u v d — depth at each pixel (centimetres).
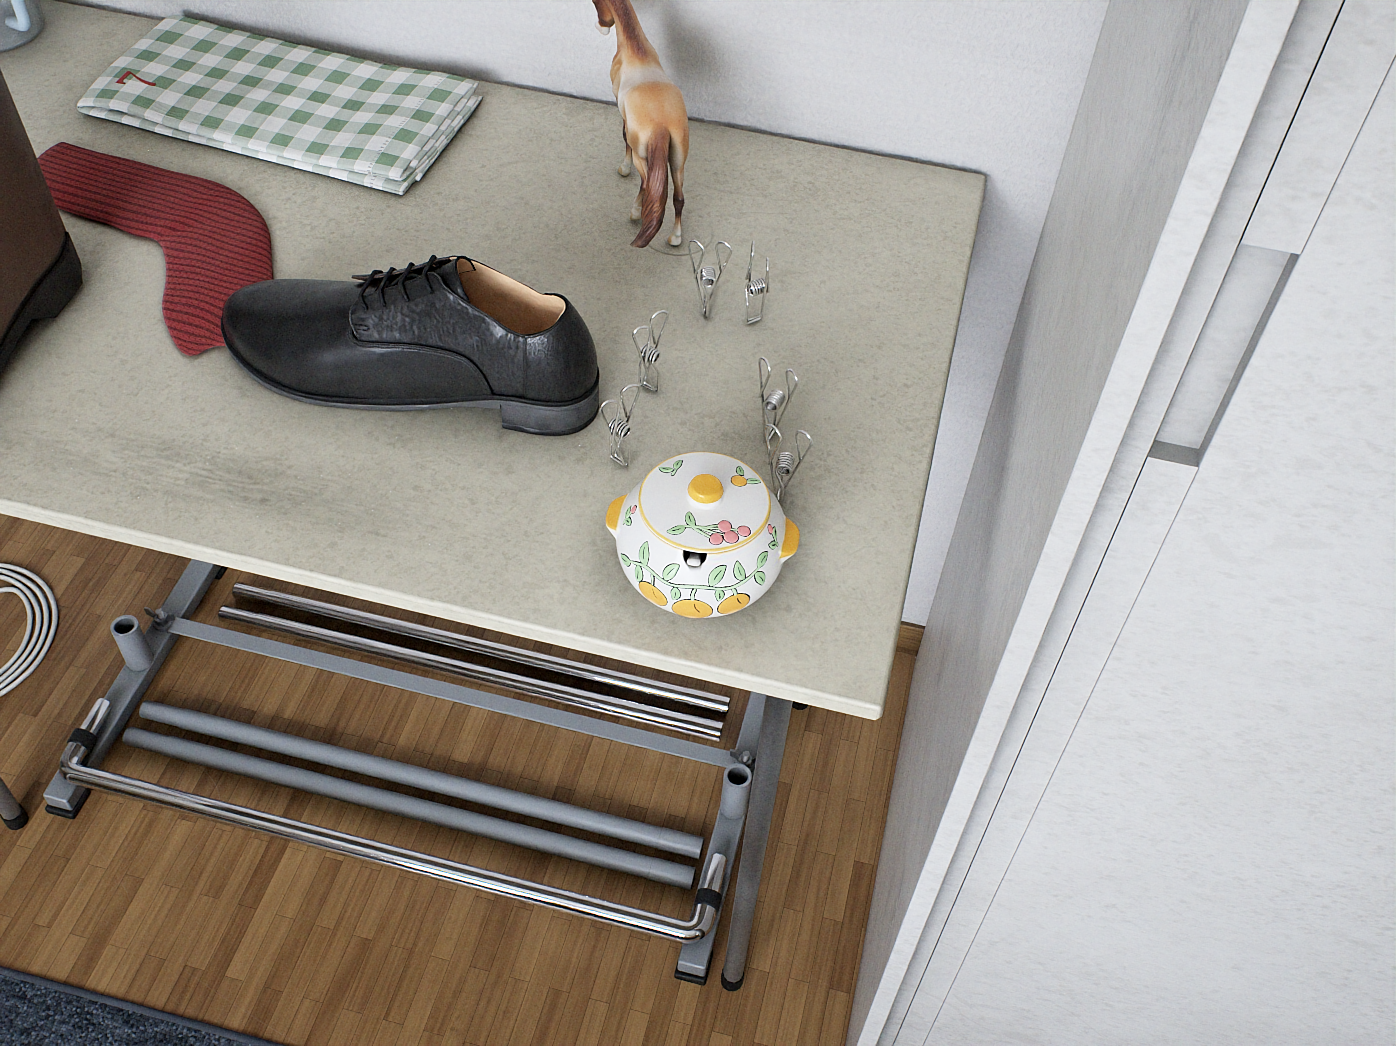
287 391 103.6
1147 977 114.9
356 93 127.6
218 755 166.5
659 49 127.2
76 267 109.4
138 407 103.0
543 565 95.3
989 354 144.1
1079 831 101.0
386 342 99.7
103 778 159.7
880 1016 127.2
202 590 182.0
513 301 101.7
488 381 100.0
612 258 116.8
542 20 127.9
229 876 159.2
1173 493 74.2
